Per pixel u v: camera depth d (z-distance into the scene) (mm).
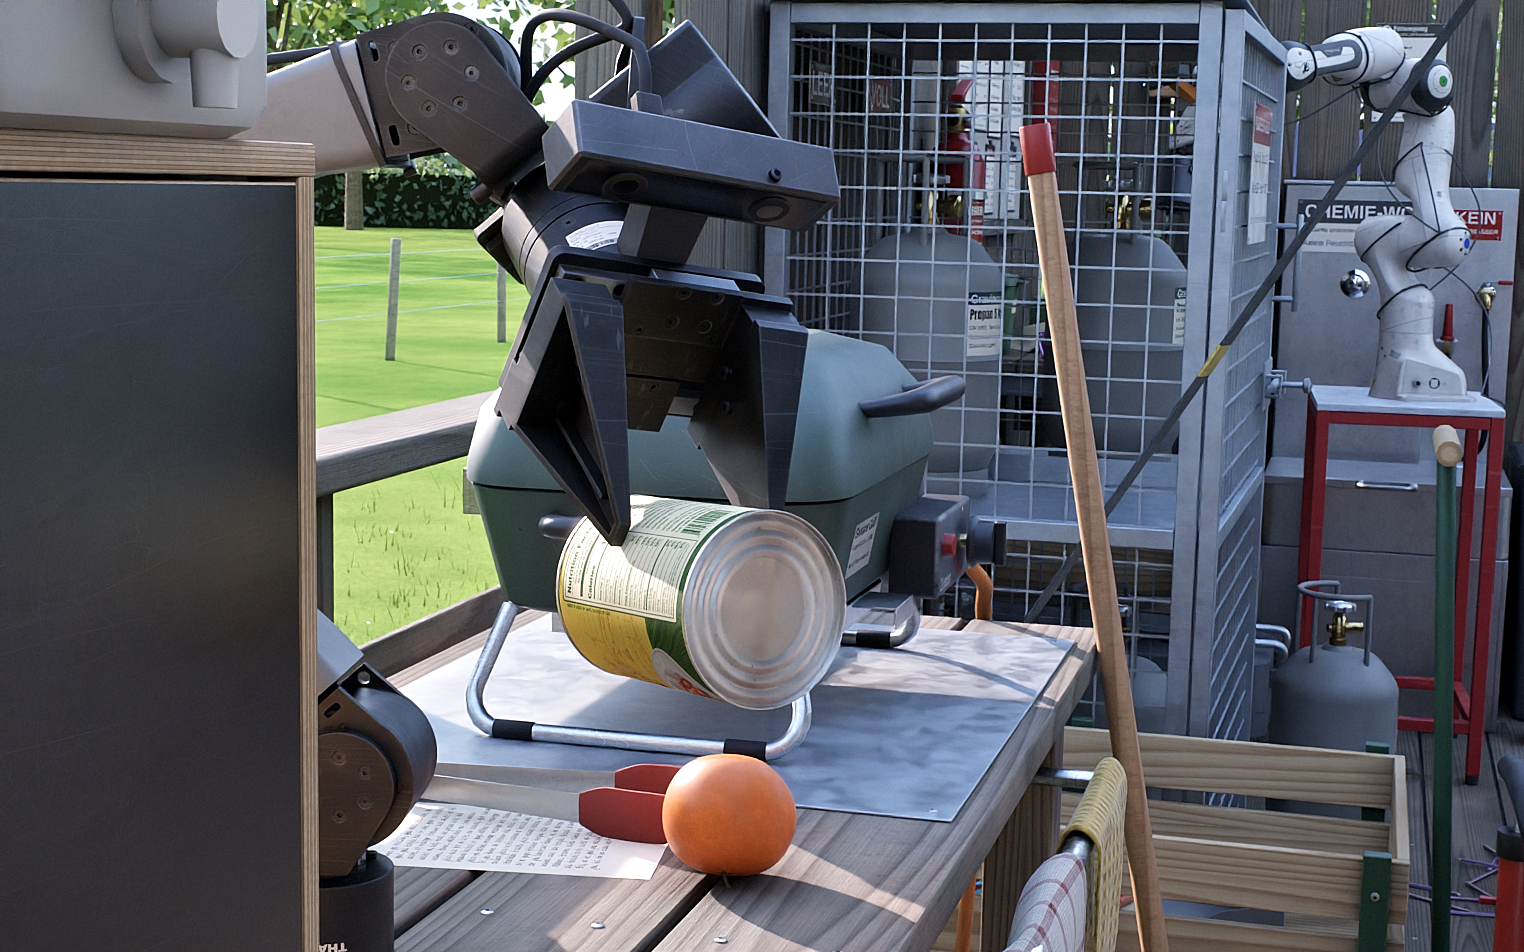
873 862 1270
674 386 933
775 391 900
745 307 916
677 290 900
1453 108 5408
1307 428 4933
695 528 824
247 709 764
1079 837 1520
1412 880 3921
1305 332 5445
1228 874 2411
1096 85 5635
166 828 716
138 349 683
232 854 760
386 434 1781
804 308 3239
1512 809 4392
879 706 1644
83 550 660
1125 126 5629
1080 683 1793
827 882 1232
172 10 640
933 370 3030
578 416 889
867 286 3180
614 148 855
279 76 951
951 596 3675
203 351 721
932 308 3022
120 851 690
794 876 1241
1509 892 2130
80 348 652
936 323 3141
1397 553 5029
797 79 3111
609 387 857
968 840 1318
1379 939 2356
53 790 652
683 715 1602
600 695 1659
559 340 869
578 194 874
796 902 1196
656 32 2794
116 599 679
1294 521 5080
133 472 684
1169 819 2894
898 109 3818
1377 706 3941
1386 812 4001
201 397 721
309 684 809
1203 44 2863
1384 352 4660
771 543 826
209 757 741
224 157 727
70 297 645
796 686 836
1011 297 4345
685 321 912
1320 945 2394
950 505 1742
